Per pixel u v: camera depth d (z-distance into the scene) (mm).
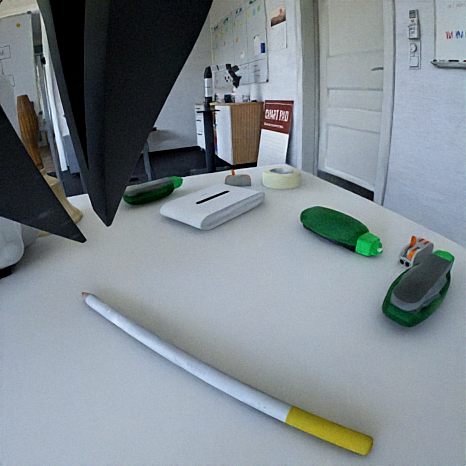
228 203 312
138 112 55
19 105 263
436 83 1166
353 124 2031
